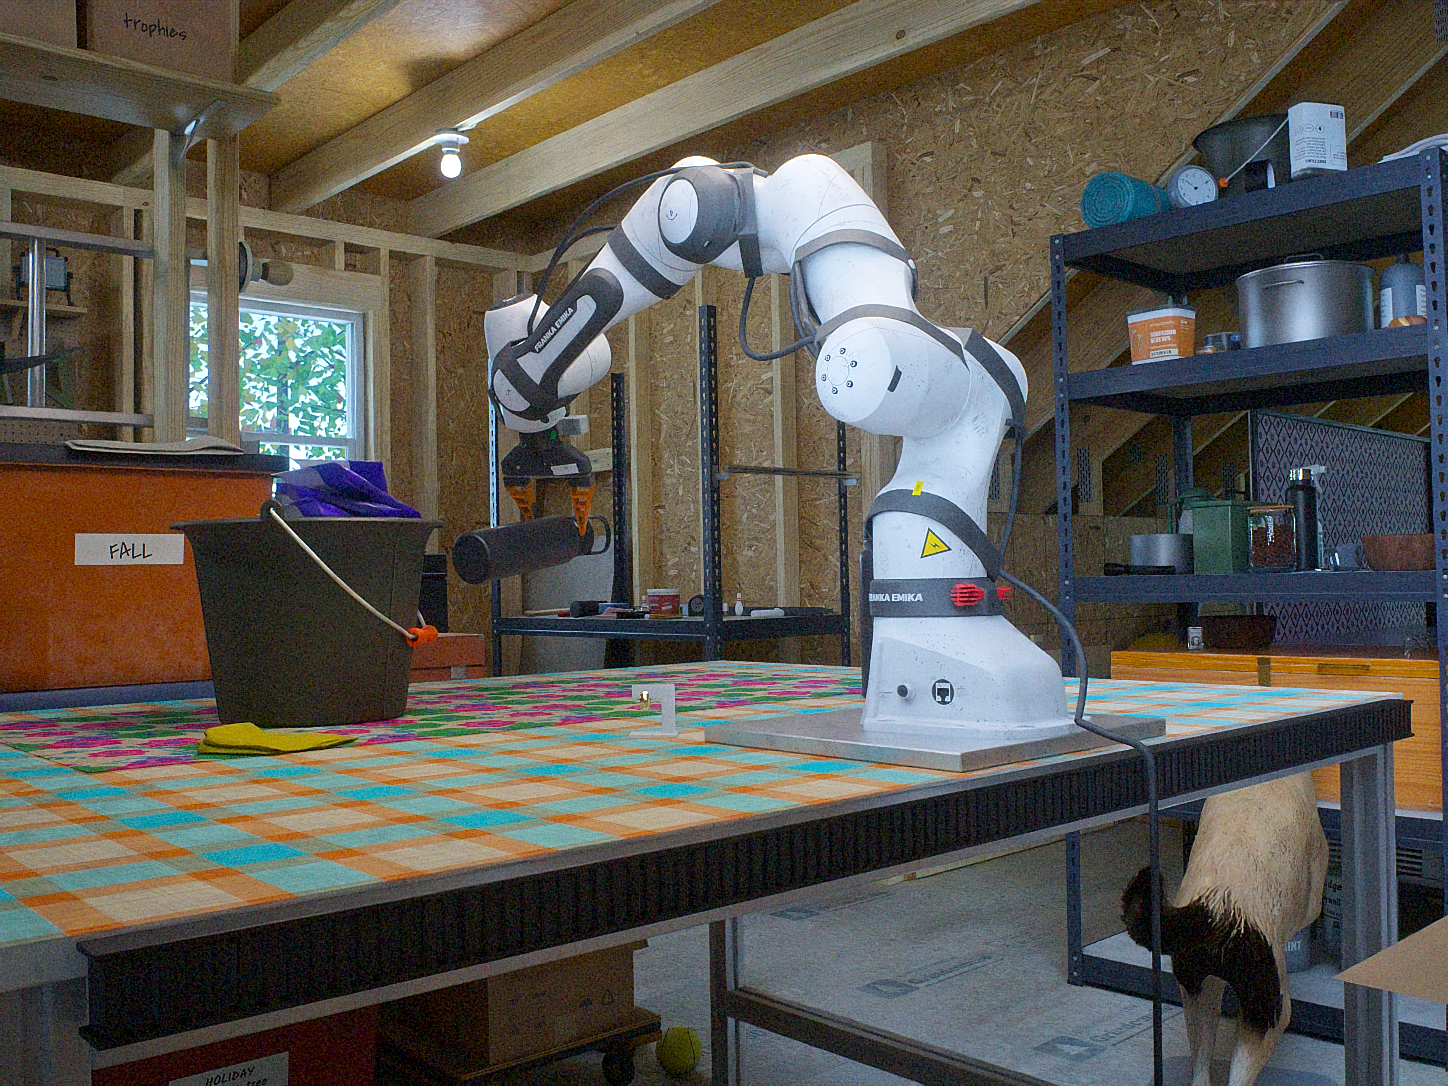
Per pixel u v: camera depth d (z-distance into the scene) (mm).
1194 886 2189
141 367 4667
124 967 600
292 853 795
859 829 924
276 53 3672
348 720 1514
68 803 991
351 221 5372
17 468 2209
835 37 3756
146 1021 602
